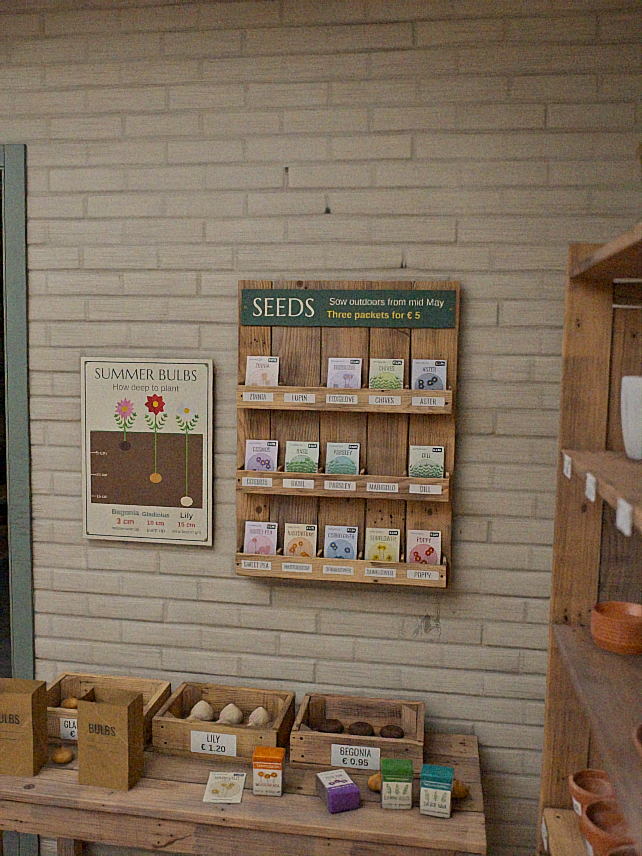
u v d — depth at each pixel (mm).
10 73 1928
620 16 1705
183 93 1867
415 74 1785
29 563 2029
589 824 1139
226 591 1964
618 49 1712
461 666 1892
